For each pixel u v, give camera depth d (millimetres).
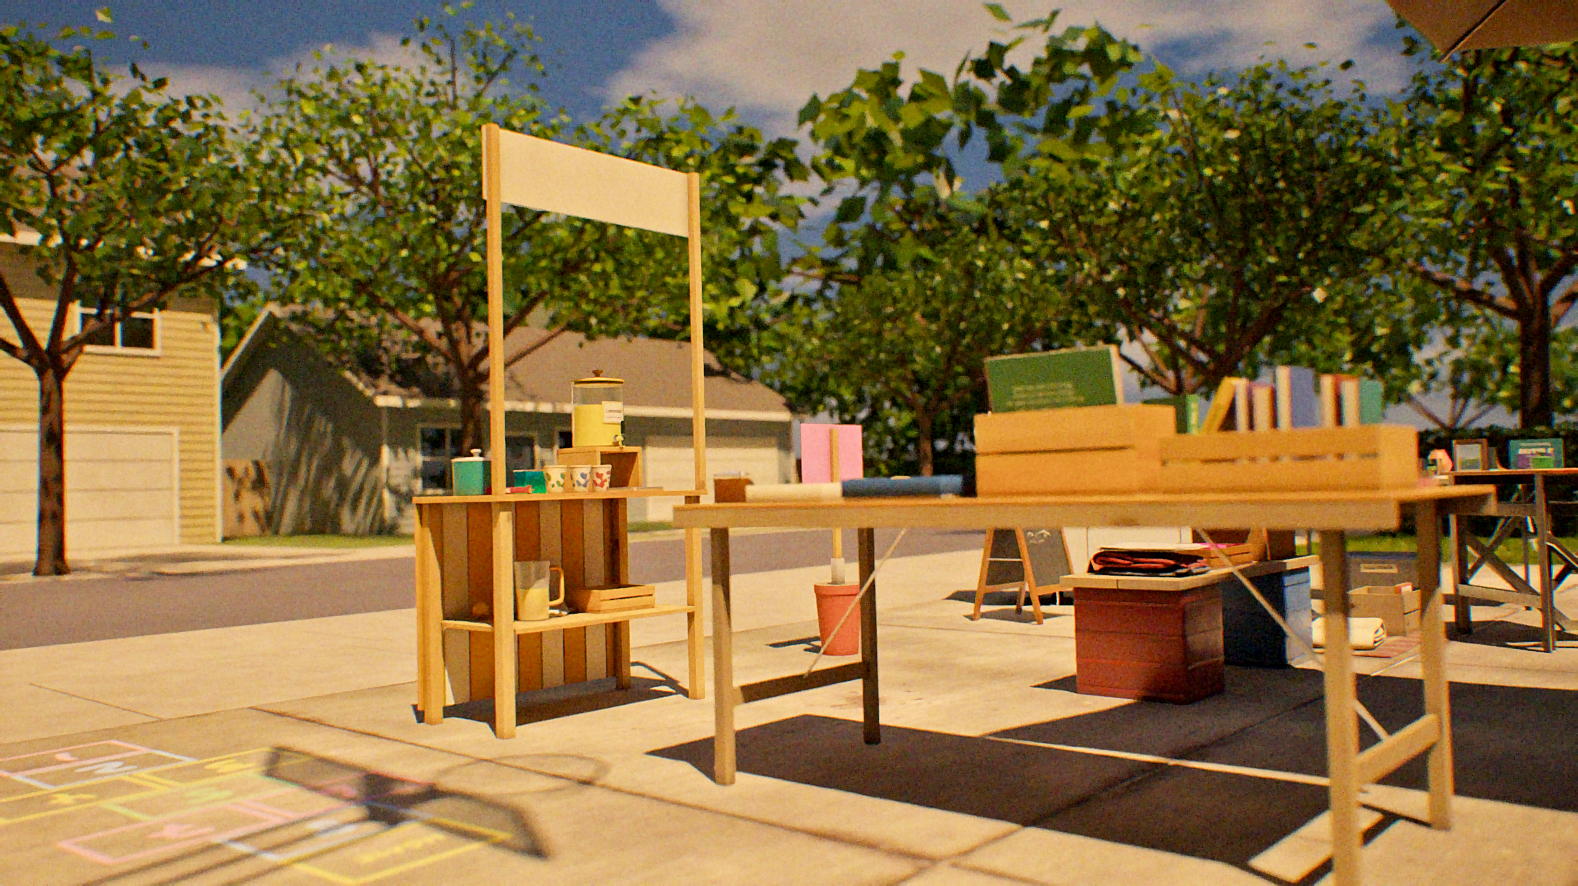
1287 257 16469
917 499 2838
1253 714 3934
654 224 4459
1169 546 4380
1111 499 2403
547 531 4583
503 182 3968
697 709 4297
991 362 2748
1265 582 4878
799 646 5923
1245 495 2299
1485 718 3772
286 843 2754
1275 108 15795
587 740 3810
